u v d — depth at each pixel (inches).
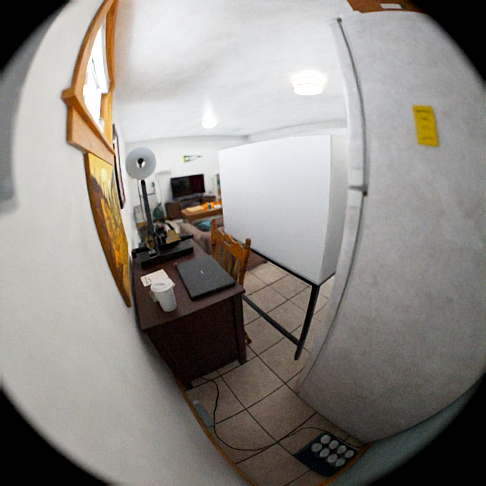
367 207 13.57
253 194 39.60
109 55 19.46
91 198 17.79
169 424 10.57
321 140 22.40
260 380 36.58
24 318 2.58
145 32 18.26
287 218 32.77
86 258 13.14
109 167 33.98
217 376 38.30
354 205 14.81
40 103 3.82
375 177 12.15
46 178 6.73
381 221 12.62
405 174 9.65
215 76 50.64
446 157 5.89
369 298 14.67
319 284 30.09
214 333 32.78
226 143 199.80
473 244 4.73
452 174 5.82
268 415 26.29
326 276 30.40
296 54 34.40
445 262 7.38
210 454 11.35
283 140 28.32
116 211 37.43
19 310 2.44
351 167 14.00
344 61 9.67
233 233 51.92
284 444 17.64
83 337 7.17
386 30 3.86
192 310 27.41
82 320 8.13
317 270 29.31
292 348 45.58
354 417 14.84
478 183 3.61
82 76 8.60
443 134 5.41
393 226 11.66
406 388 8.44
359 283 15.63
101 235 19.70
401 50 4.34
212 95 70.18
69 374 3.66
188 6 13.35
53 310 5.16
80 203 14.07
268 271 87.18
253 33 25.58
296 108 92.63
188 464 5.13
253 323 57.19
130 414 6.17
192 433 14.14
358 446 10.18
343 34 7.77
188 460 5.90
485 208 3.30
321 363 22.08
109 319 13.78
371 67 7.90
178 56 33.18
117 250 27.90
